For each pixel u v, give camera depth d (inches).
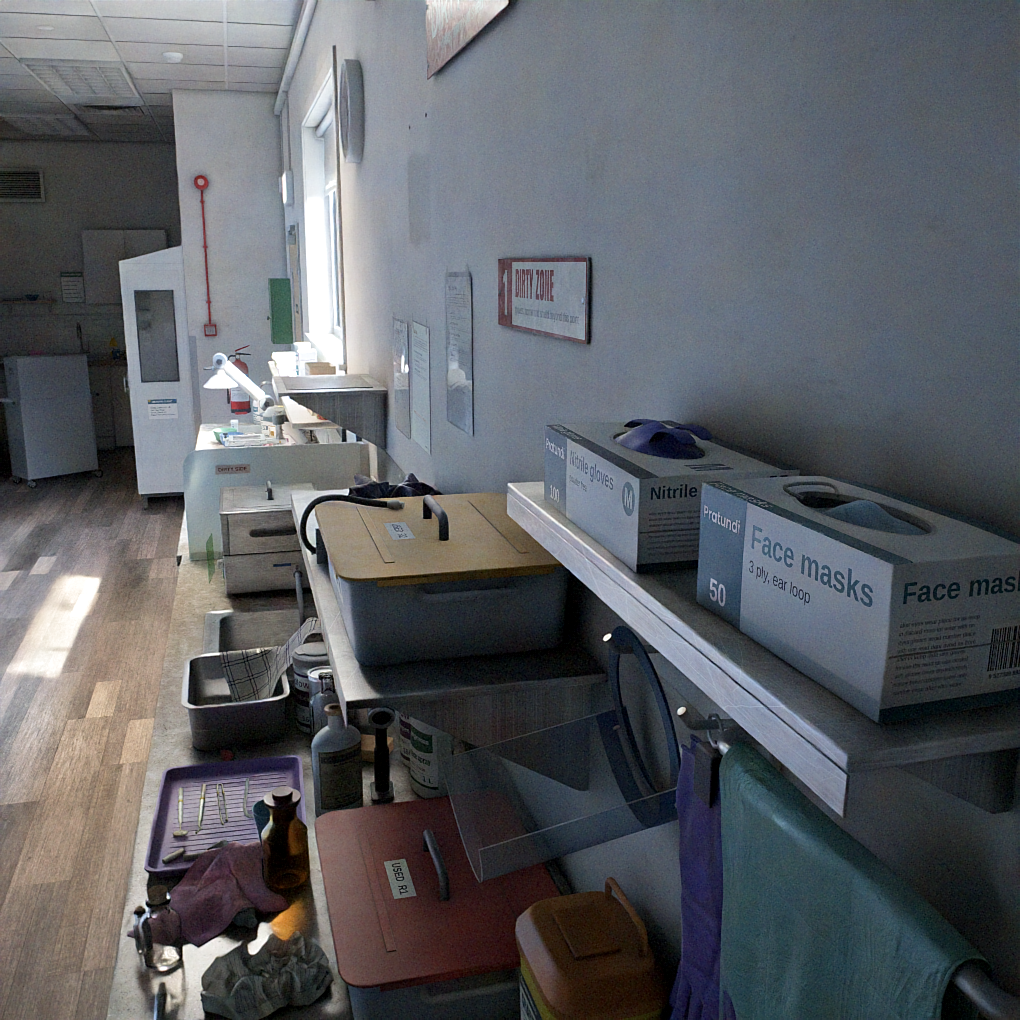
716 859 32.79
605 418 46.02
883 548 19.30
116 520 294.93
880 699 18.91
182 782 73.62
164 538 275.70
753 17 31.05
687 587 27.13
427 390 88.33
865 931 22.18
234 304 299.52
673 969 42.10
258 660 88.24
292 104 237.25
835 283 27.77
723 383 34.61
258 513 112.98
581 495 32.67
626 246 42.30
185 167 287.42
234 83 274.21
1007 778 22.01
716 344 34.93
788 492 23.72
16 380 328.53
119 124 353.04
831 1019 23.93
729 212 33.40
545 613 49.63
